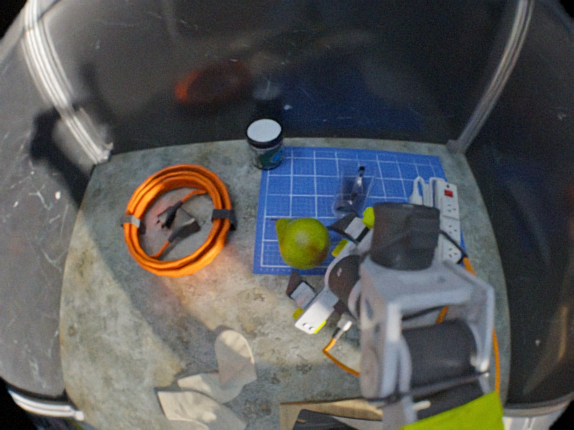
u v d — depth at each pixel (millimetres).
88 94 392
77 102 399
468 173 566
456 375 96
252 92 478
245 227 490
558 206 257
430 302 133
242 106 509
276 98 495
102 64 337
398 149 594
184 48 363
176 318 399
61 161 419
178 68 401
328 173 550
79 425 562
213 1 286
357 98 495
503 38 274
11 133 210
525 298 332
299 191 527
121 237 473
